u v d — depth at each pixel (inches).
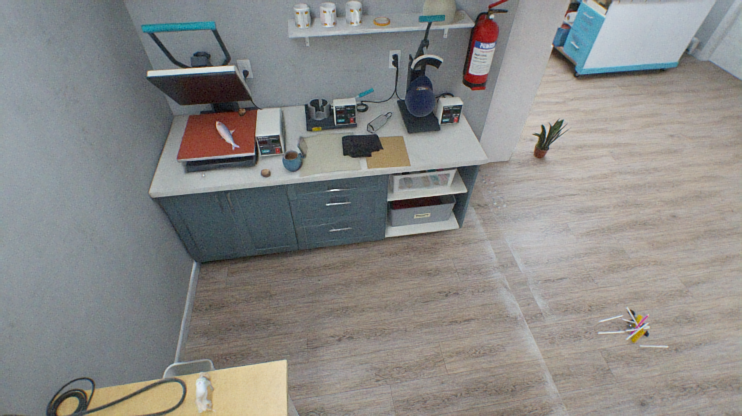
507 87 107.12
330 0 79.35
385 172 80.49
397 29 78.49
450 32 88.57
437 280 96.44
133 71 74.52
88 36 60.62
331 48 86.86
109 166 62.58
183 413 43.64
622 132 140.55
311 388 78.49
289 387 78.58
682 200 116.80
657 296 93.98
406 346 84.73
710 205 115.48
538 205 114.71
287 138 86.62
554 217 111.47
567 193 118.36
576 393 78.37
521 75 104.94
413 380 79.79
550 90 160.43
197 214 82.84
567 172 125.06
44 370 44.49
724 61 173.34
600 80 166.65
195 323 87.90
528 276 97.54
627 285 96.03
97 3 64.27
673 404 77.14
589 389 78.94
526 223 109.77
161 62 83.12
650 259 101.58
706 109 151.73
